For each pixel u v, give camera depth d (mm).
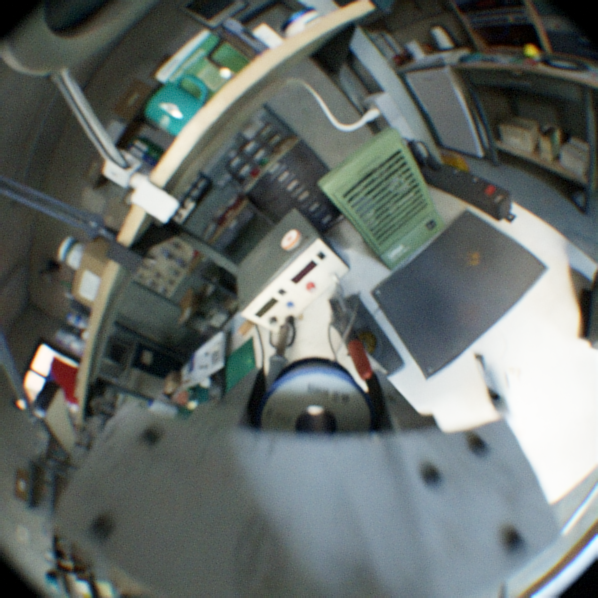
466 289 289
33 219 1236
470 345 253
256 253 576
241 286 544
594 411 75
